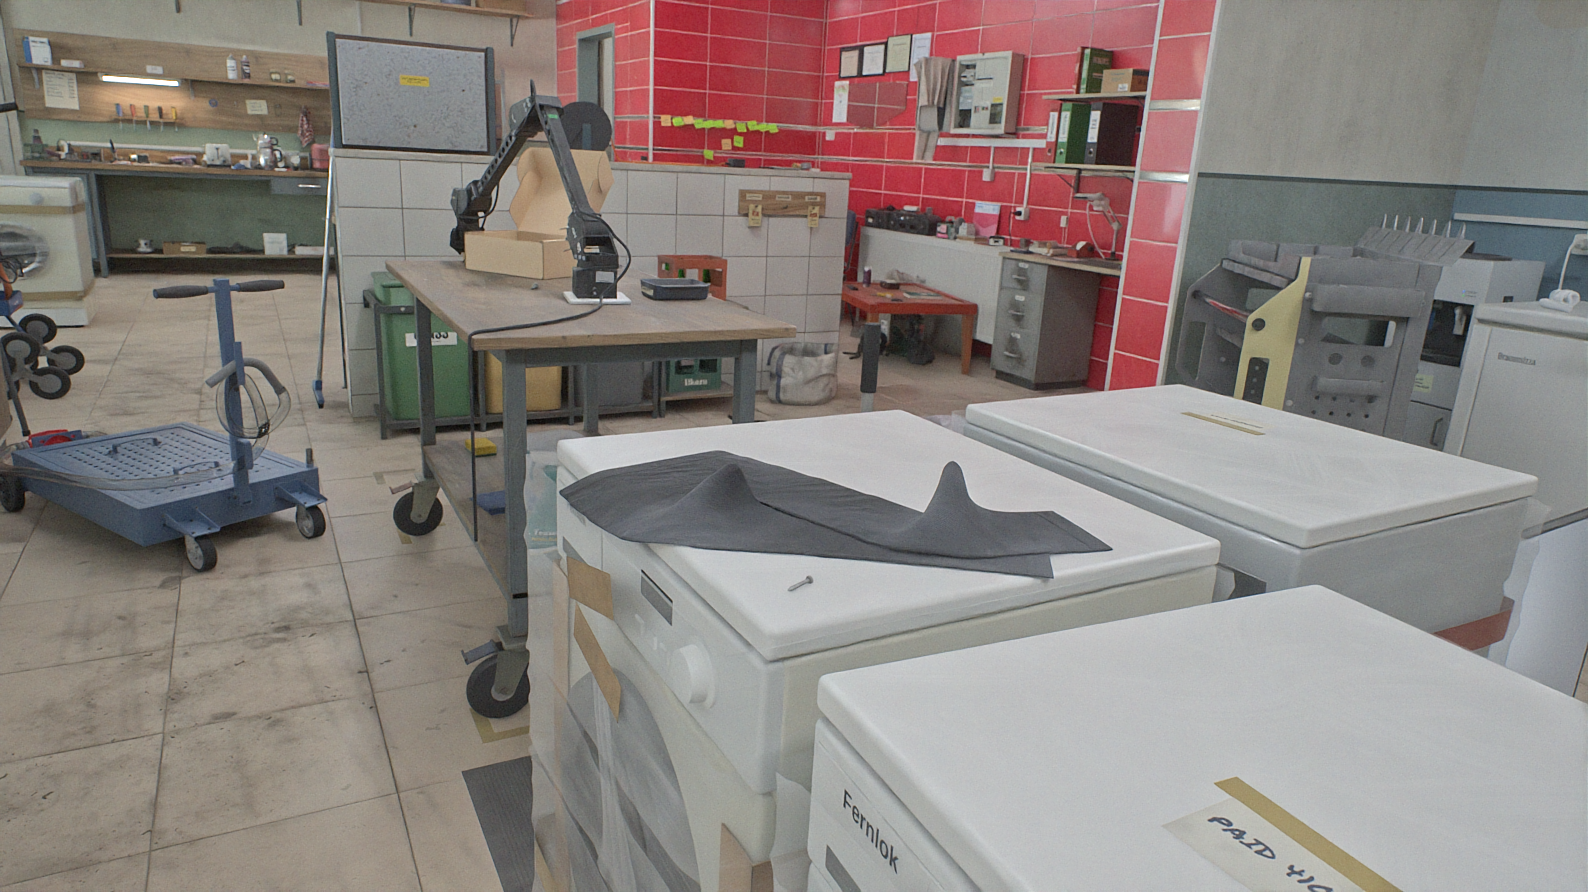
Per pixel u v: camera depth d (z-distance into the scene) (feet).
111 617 8.471
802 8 26.268
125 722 7.010
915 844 2.117
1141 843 1.946
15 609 8.531
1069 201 19.456
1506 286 11.947
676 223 16.262
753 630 2.770
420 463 12.838
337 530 10.546
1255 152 11.394
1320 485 4.249
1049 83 19.681
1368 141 12.241
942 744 2.238
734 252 16.861
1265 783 2.161
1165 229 11.427
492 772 6.622
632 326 6.970
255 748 6.786
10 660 7.734
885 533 3.377
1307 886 1.852
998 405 5.369
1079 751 2.240
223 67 27.852
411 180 14.266
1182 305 11.495
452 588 9.328
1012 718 2.359
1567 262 12.284
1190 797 2.098
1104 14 18.328
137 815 6.083
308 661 7.923
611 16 27.062
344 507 11.200
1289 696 2.531
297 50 28.614
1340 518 3.852
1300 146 11.710
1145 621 2.908
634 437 4.421
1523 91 12.554
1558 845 2.015
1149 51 17.502
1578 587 6.866
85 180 25.586
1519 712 2.518
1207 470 4.380
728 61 25.713
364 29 29.242
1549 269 12.455
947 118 21.878
